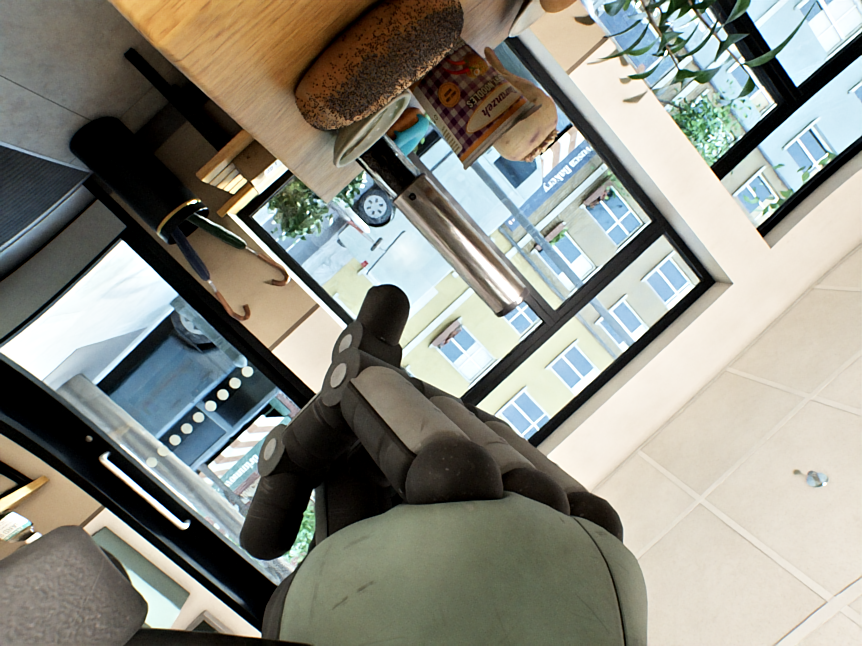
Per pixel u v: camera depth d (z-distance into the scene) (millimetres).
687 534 1980
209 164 1792
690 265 2677
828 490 1714
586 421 2554
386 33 307
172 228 1946
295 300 2311
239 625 2500
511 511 95
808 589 1539
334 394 138
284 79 304
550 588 88
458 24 350
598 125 2434
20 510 2305
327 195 725
